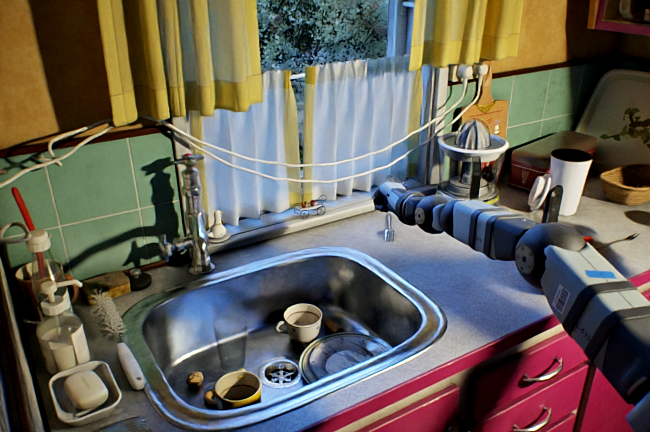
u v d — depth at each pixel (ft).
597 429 4.657
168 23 3.230
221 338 4.030
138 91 3.455
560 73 5.615
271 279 4.110
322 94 4.381
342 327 4.229
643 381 1.927
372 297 4.071
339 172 4.864
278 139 4.372
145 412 2.825
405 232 4.564
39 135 3.391
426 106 4.965
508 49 4.774
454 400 3.346
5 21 3.088
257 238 4.388
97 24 3.329
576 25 5.508
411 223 3.573
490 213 2.832
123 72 3.236
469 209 2.935
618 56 5.935
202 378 3.655
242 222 4.555
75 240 3.718
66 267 3.755
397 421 3.123
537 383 3.808
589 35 5.664
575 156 4.820
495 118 5.224
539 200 4.757
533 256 2.407
